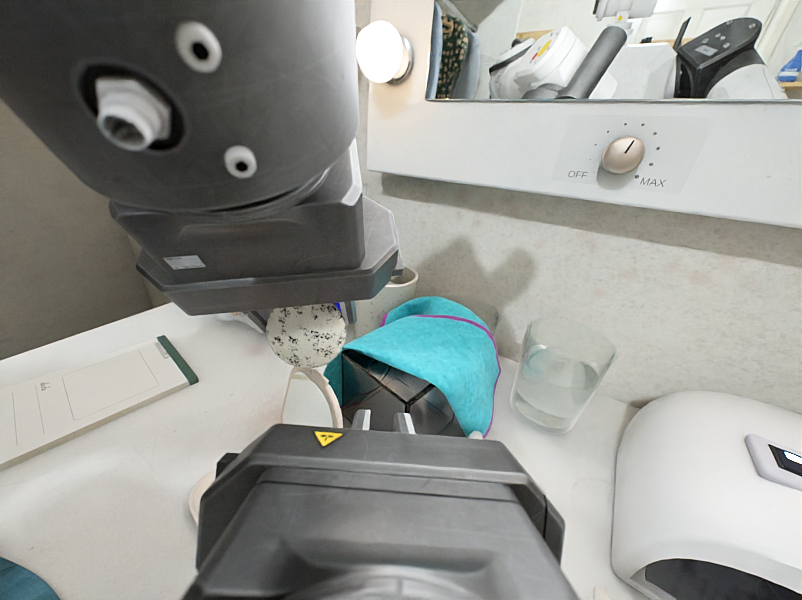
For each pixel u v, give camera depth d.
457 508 0.084
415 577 0.055
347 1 0.069
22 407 0.267
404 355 0.244
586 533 0.215
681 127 0.214
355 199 0.108
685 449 0.203
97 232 0.901
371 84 0.321
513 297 0.370
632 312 0.309
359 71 0.369
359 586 0.053
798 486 0.163
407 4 0.277
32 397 0.278
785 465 0.171
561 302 0.342
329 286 0.141
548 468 0.257
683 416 0.227
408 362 0.237
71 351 0.346
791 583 0.139
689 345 0.294
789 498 0.160
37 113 0.058
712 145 0.210
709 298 0.274
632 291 0.303
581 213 0.301
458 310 0.300
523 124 0.263
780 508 0.156
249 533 0.069
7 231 0.757
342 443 0.107
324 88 0.071
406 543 0.071
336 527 0.073
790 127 0.190
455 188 0.359
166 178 0.068
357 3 0.342
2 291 0.780
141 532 0.198
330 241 0.119
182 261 0.117
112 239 0.935
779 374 0.267
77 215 0.854
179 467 0.237
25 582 0.172
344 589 0.053
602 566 0.198
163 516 0.207
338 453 0.101
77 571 0.179
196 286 0.129
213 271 0.125
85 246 0.888
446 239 0.389
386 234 0.149
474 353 0.263
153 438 0.258
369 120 0.338
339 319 0.195
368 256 0.141
